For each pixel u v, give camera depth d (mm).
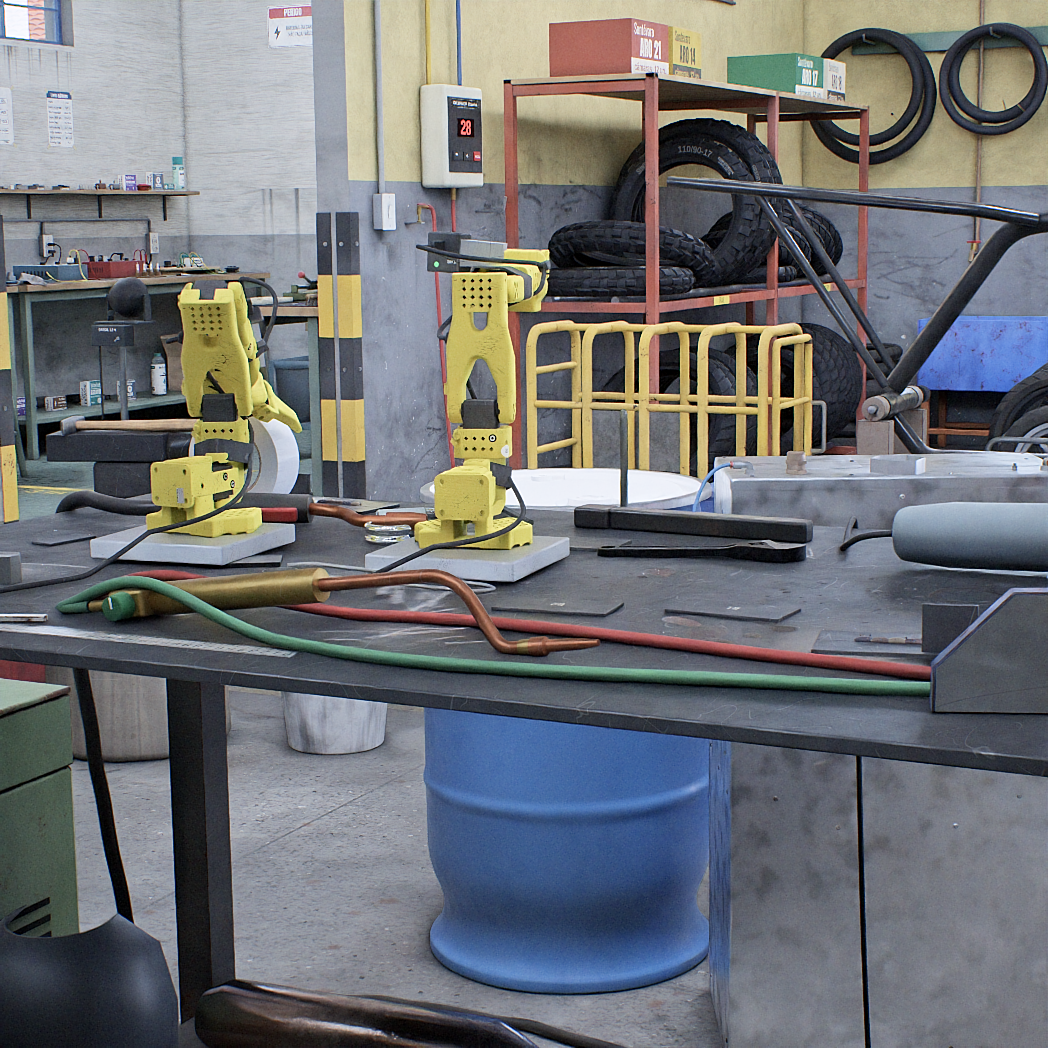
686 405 5889
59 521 2153
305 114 11456
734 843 2654
